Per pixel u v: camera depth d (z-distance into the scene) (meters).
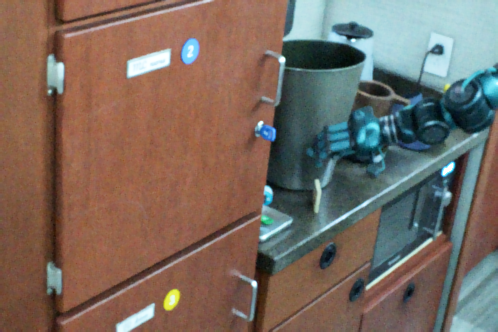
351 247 2.118
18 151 1.265
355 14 2.704
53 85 1.207
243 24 1.474
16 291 1.376
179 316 1.629
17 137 1.257
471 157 2.598
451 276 2.759
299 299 1.995
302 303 2.014
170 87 1.382
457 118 1.808
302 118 1.966
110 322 1.470
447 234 2.687
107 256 1.404
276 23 1.549
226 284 1.721
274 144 2.020
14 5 1.176
